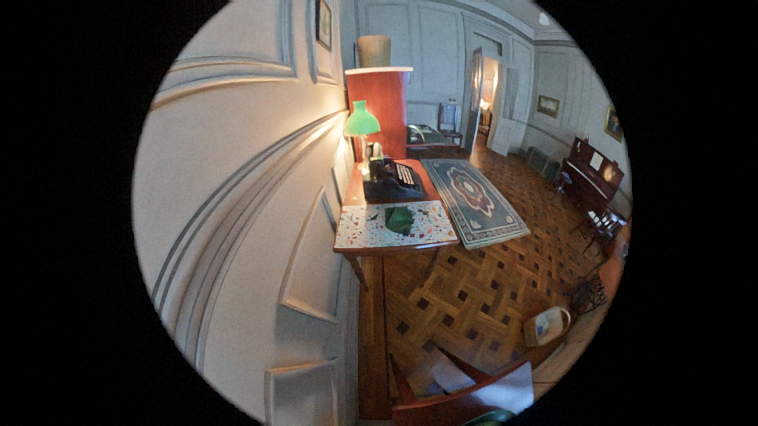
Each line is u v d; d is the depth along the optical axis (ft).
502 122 8.551
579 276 1.586
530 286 2.435
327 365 1.000
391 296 3.086
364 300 3.030
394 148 3.741
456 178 6.896
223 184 0.469
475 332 2.068
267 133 0.810
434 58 6.469
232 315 0.352
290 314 0.851
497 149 10.081
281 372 0.399
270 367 0.375
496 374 1.038
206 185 0.363
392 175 2.132
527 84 6.052
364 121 2.438
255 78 0.496
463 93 7.948
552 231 3.586
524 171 7.700
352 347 1.949
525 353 1.094
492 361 1.355
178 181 0.199
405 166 2.952
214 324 0.217
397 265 3.736
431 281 3.289
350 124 2.481
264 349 0.432
